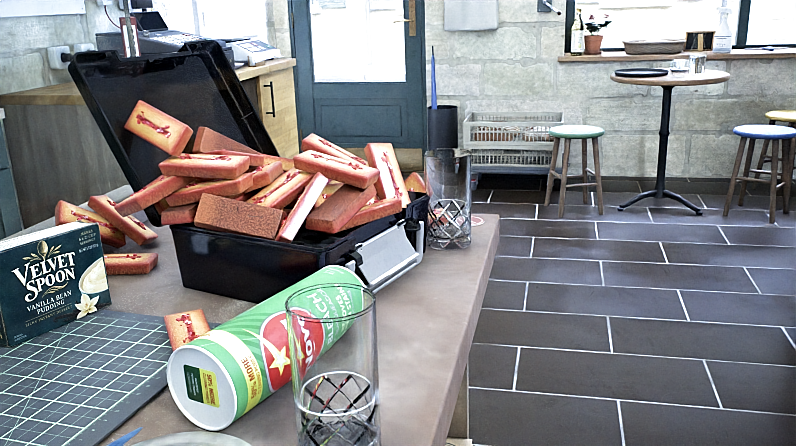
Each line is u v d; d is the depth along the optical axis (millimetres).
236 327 542
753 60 4454
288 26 5002
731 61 4483
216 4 4179
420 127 5022
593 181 4718
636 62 4596
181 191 770
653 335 2617
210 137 881
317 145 837
